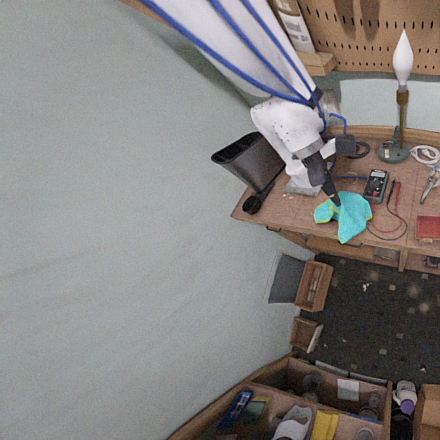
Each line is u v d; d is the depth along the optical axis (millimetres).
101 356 406
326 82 420
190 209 430
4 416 381
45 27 348
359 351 1118
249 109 528
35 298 352
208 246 478
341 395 876
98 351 401
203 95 442
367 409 828
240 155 409
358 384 918
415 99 448
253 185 503
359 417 604
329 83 422
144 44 396
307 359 1078
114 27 380
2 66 329
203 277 479
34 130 334
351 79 405
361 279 1319
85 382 409
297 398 628
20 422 392
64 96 346
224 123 473
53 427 413
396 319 1205
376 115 538
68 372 394
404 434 816
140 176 378
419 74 368
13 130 328
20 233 335
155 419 508
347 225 447
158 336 444
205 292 491
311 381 905
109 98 365
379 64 350
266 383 827
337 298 1265
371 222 498
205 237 467
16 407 383
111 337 403
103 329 394
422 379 1029
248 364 695
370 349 1124
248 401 623
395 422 890
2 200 327
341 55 347
